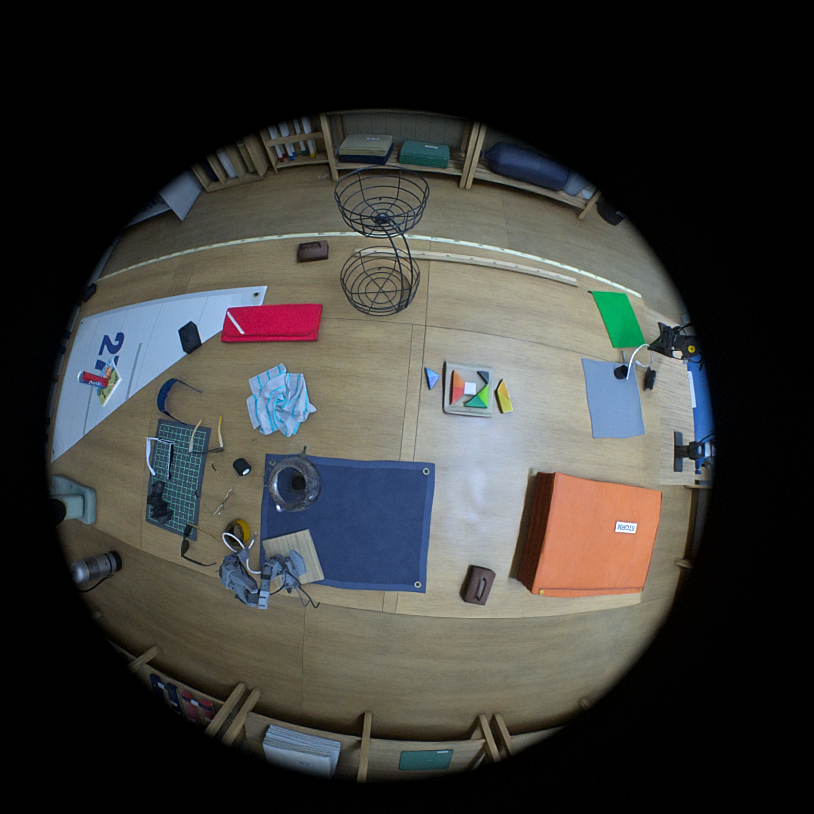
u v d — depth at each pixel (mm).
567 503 642
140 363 854
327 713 1273
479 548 745
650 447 740
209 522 786
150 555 1408
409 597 741
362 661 1304
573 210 1507
